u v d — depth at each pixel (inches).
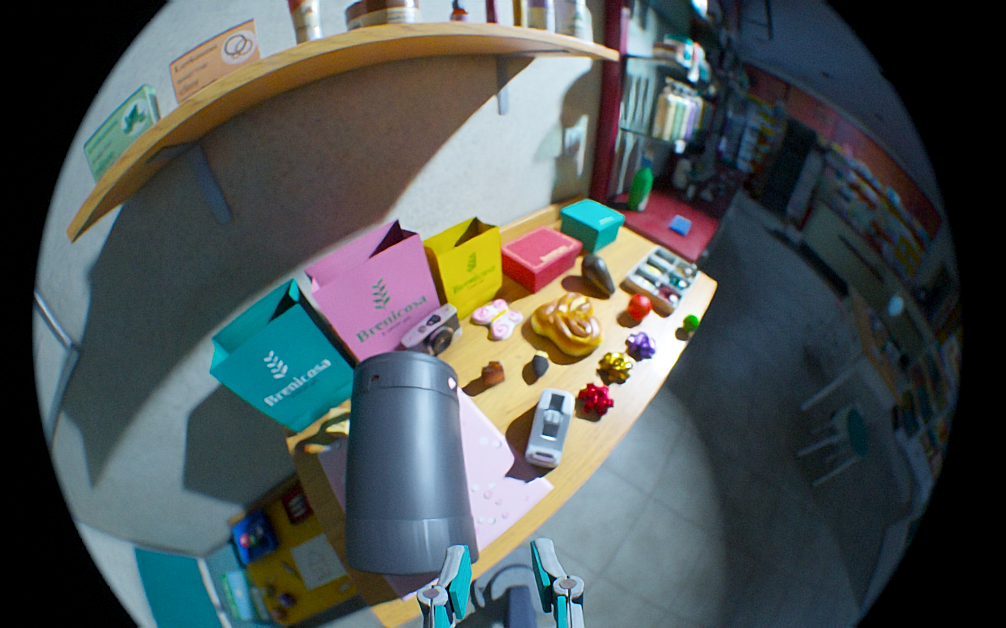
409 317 18.25
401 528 8.11
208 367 13.05
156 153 2.70
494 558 11.78
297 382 14.16
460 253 18.25
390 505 8.66
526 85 17.89
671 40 14.99
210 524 16.98
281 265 14.65
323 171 13.16
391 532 7.93
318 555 21.07
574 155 27.92
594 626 25.81
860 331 25.15
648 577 30.27
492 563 11.60
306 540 22.08
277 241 13.55
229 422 16.29
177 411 11.37
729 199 42.84
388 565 7.06
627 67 21.32
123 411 6.27
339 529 12.41
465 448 16.12
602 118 25.53
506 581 30.41
